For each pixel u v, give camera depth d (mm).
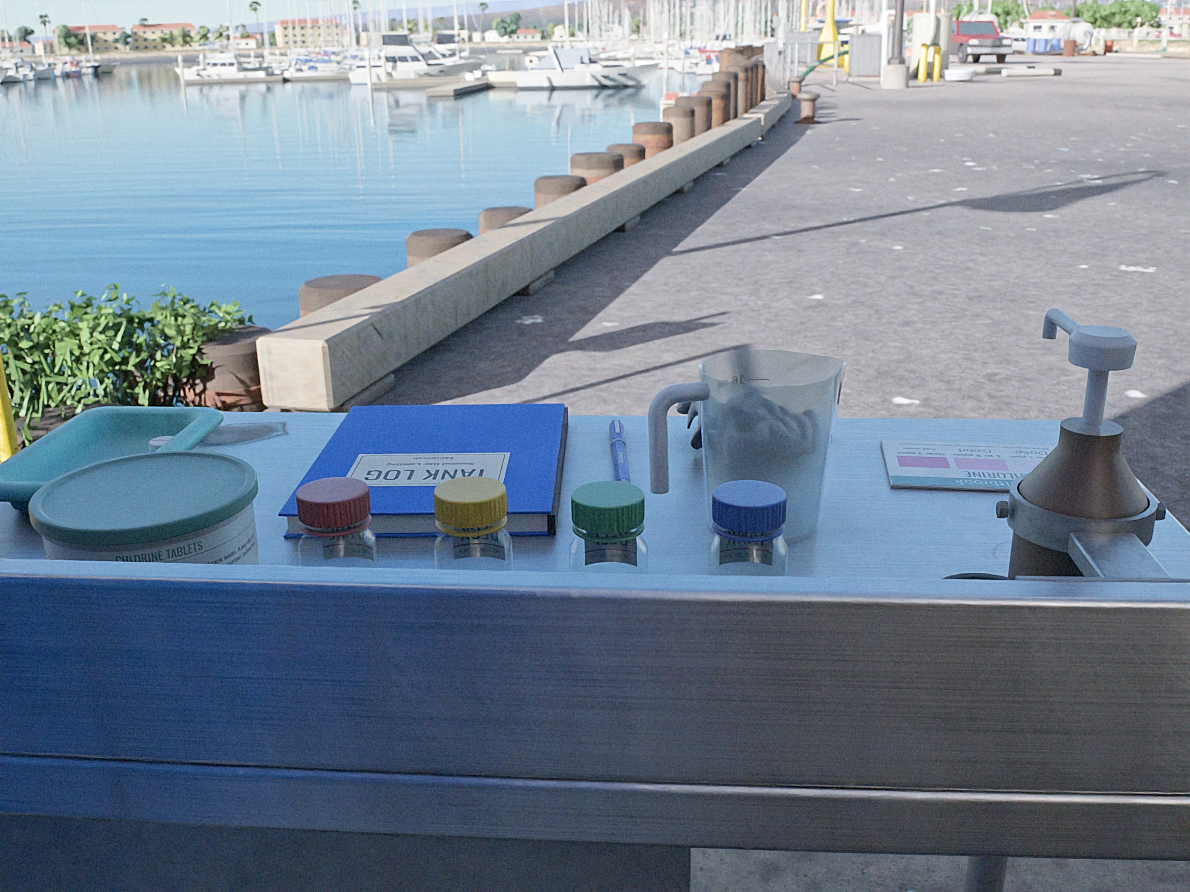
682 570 754
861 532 806
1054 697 506
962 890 1713
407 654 525
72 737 556
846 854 1797
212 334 4365
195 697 542
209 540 646
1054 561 575
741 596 503
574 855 670
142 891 706
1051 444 971
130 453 974
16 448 2930
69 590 528
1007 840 533
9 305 4390
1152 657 496
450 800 550
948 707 512
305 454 976
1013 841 533
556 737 533
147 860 697
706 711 522
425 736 539
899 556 768
